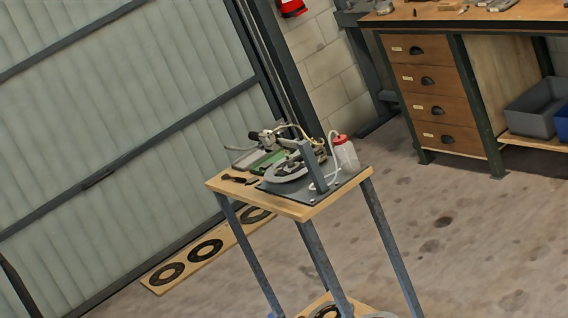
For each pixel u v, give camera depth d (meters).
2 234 4.049
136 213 4.486
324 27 4.930
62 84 4.163
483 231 3.553
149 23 4.384
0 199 4.056
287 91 4.810
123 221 4.449
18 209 4.116
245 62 4.734
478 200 3.810
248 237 4.429
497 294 3.107
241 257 4.251
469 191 3.921
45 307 4.257
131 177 4.436
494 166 3.894
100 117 4.296
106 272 4.428
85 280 4.367
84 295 4.367
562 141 3.540
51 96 4.133
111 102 4.320
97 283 4.405
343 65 5.040
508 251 3.336
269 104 4.834
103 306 4.353
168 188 4.573
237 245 4.394
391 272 3.563
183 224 4.652
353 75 5.091
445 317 3.115
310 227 2.481
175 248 4.604
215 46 4.617
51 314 4.280
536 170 3.832
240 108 4.756
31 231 4.169
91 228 4.352
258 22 4.636
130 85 4.372
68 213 4.270
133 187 4.457
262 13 4.574
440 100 3.968
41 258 4.209
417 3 3.959
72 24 4.146
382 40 4.090
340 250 3.915
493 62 3.857
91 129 4.284
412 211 3.974
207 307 3.918
